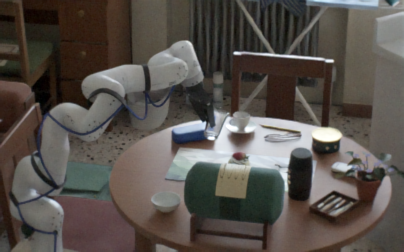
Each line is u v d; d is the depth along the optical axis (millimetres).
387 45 4056
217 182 2969
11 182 4380
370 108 5512
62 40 5216
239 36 5539
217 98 5575
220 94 5569
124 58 5497
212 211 2985
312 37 5583
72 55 5219
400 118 4057
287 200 3244
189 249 2995
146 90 3038
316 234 3053
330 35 5556
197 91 3205
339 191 3297
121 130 5398
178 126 3743
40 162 2923
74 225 3608
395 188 4174
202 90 3205
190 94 3252
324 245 2996
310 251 2975
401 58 3953
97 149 5193
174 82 3065
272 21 5467
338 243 3014
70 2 5104
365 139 5305
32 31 5779
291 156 3187
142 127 5401
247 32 5521
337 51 5584
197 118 5538
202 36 5658
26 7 5198
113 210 3715
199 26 5566
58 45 5778
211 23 5620
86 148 5203
